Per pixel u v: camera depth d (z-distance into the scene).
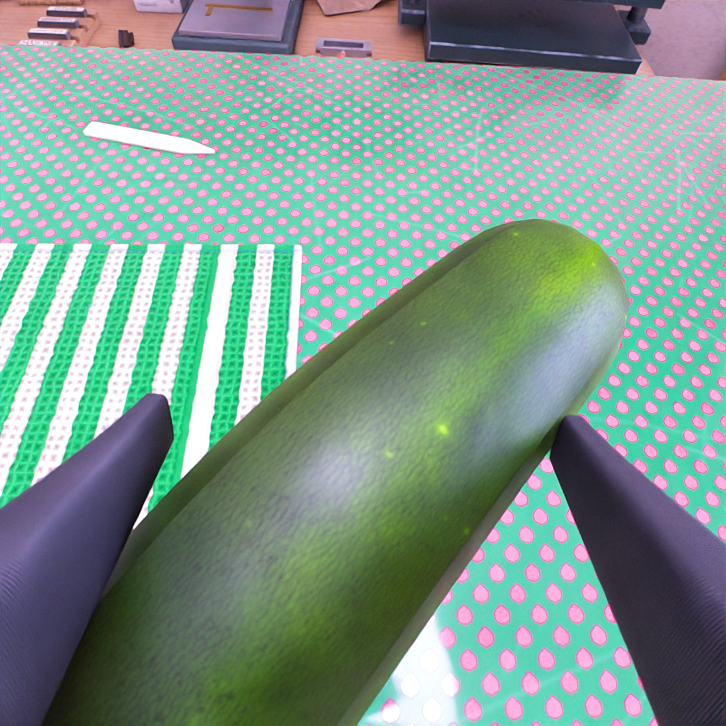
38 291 0.394
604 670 0.277
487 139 0.538
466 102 0.575
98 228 0.438
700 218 0.488
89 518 0.054
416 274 0.428
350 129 0.534
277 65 0.597
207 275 0.412
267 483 0.061
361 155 0.511
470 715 0.263
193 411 0.346
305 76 0.587
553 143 0.541
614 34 0.828
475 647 0.280
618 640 0.285
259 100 0.555
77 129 0.512
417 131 0.539
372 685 0.062
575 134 0.553
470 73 0.610
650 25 1.112
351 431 0.063
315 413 0.065
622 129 0.564
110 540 0.059
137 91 0.553
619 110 0.585
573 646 0.283
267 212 0.459
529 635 0.285
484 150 0.527
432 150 0.522
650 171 0.525
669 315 0.419
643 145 0.549
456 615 0.288
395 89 0.582
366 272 0.426
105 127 0.507
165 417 0.075
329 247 0.439
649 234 0.471
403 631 0.061
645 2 0.726
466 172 0.506
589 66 0.799
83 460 0.057
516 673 0.274
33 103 0.532
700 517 0.327
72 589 0.051
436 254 0.442
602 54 0.788
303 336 0.388
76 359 0.363
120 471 0.061
